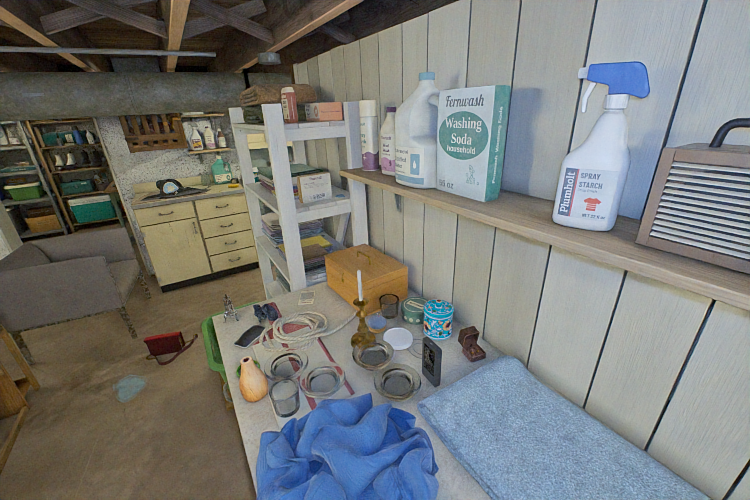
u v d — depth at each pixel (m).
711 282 0.395
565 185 0.566
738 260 0.403
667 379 0.640
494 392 0.842
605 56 0.600
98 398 1.972
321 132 1.328
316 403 0.859
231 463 1.577
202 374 2.133
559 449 0.701
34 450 1.663
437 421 0.758
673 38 0.515
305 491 0.586
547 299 0.833
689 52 0.505
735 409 0.558
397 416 0.783
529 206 0.715
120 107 1.784
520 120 0.778
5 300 2.062
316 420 0.702
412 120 0.858
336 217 1.910
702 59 0.493
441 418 0.765
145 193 3.131
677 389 0.629
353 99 1.421
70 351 2.386
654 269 0.438
